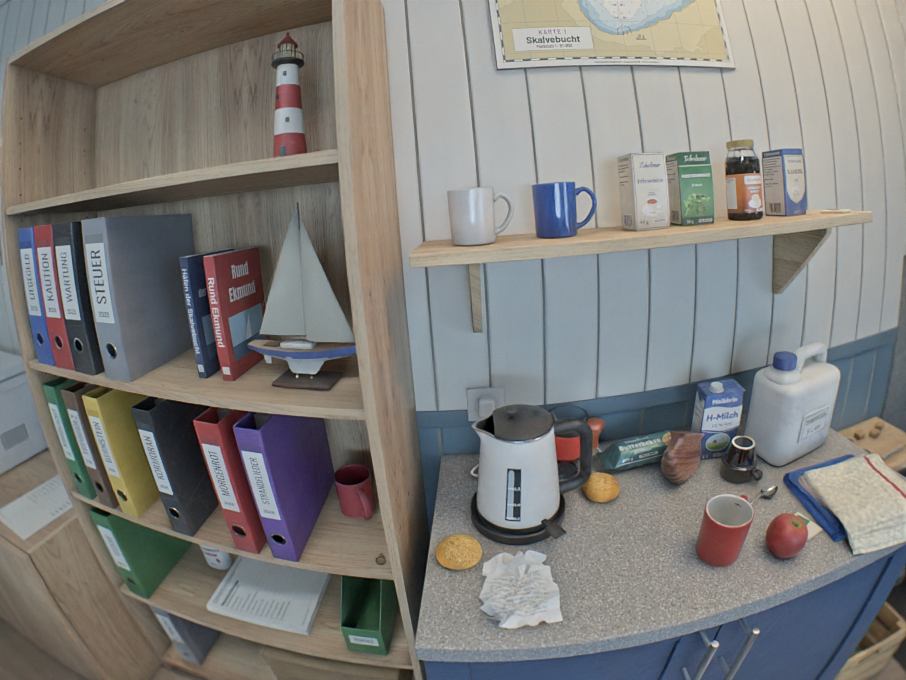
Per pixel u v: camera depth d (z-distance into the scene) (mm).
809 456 520
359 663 627
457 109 809
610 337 793
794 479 462
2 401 790
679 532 470
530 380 816
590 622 351
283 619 655
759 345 749
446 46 805
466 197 642
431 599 432
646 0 741
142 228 682
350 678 592
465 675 375
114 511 619
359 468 773
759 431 589
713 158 750
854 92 682
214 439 564
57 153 768
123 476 611
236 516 571
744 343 755
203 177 541
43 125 718
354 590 708
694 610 318
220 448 564
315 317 618
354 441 847
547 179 795
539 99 789
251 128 840
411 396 801
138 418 585
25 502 639
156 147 873
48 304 609
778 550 338
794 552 321
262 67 831
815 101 703
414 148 823
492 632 363
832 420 721
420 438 851
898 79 651
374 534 650
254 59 833
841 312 713
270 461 565
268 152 837
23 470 767
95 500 631
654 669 350
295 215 622
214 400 558
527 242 633
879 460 383
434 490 854
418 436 840
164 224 756
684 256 767
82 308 598
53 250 601
